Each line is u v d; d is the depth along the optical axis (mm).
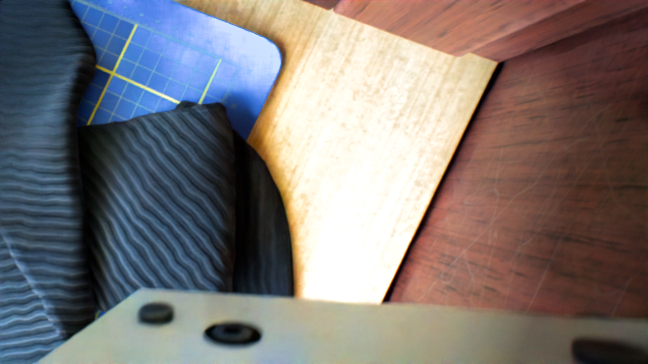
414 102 190
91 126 211
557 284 115
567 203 123
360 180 191
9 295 205
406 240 185
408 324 54
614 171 114
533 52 171
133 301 74
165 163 188
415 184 187
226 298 71
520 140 154
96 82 216
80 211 198
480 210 156
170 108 208
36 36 220
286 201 196
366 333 53
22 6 224
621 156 114
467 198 167
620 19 137
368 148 192
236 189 194
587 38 147
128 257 189
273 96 202
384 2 149
